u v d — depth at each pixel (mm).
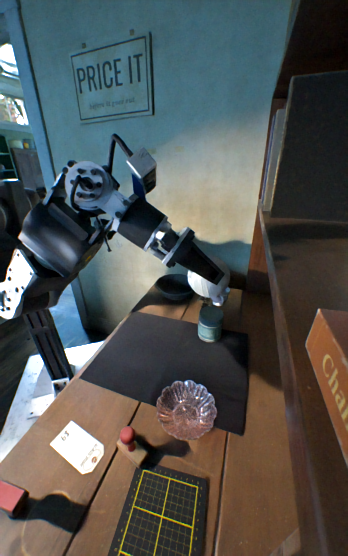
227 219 1071
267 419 442
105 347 640
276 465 368
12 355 1583
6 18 967
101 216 1319
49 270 299
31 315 635
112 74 932
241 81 809
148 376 546
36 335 678
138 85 919
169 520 307
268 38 727
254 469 364
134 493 337
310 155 381
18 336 1775
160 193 1129
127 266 1424
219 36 769
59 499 331
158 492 338
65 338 1753
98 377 544
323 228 367
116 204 241
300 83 342
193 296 901
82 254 271
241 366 567
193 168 1018
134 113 977
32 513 315
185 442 408
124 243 1350
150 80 895
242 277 1182
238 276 1187
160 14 795
